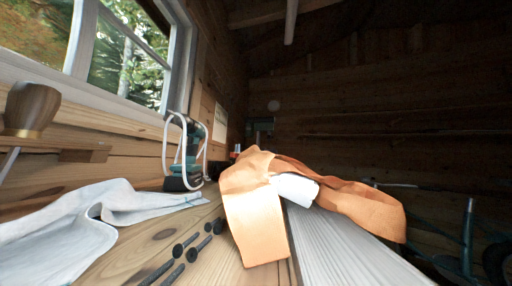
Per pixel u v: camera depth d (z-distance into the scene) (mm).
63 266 104
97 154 281
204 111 789
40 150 276
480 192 967
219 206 232
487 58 1399
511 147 1264
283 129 1715
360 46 1750
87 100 324
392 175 1367
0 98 243
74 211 153
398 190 1403
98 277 100
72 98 306
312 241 111
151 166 467
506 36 1407
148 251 119
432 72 1458
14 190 261
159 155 496
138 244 129
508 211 1208
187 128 333
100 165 344
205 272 99
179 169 326
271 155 155
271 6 1032
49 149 284
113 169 367
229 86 1185
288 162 197
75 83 342
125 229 154
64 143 247
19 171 263
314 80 1731
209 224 150
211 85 864
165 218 179
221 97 1021
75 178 311
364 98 1551
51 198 267
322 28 1593
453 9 1509
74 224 149
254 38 1454
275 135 1726
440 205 1268
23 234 128
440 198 1275
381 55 1672
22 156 264
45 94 240
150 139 461
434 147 1342
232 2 1129
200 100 723
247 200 92
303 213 171
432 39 1589
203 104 777
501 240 960
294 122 1697
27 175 268
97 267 107
